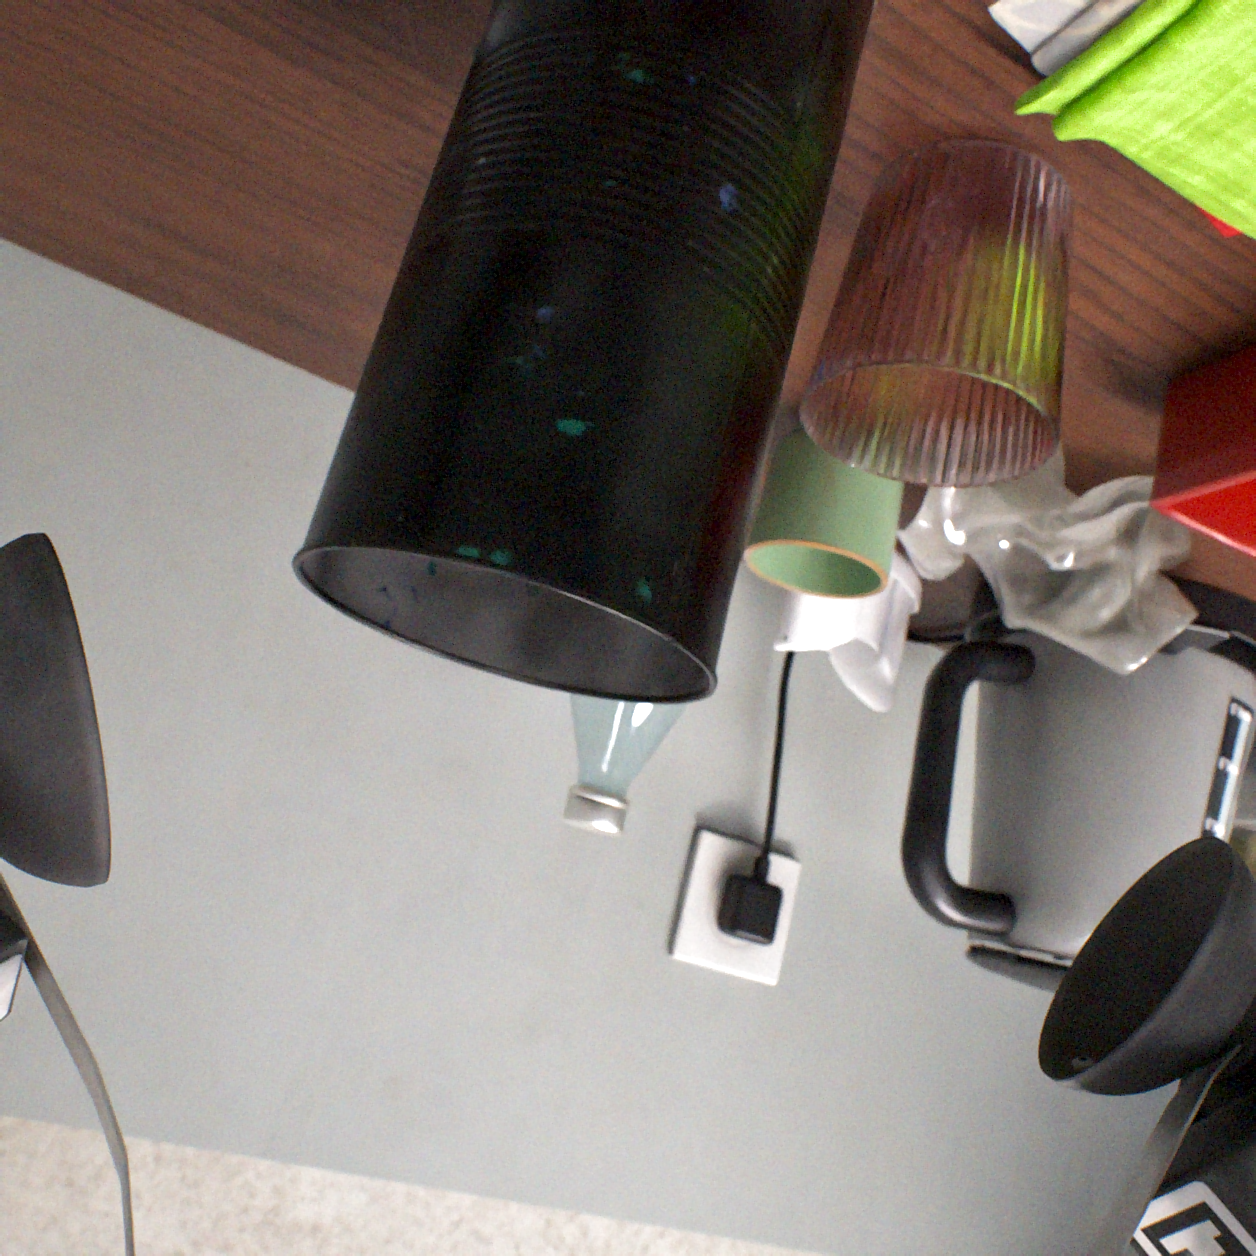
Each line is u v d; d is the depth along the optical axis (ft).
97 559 2.008
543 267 0.751
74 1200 1.862
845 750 2.655
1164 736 1.962
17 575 0.375
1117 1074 0.455
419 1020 2.143
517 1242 2.167
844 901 2.596
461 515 0.704
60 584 0.372
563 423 0.721
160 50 1.345
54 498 1.991
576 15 0.815
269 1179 1.993
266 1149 1.998
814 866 2.574
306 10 1.215
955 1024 2.685
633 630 0.988
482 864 2.238
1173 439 1.384
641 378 0.743
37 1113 1.856
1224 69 0.934
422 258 0.810
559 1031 2.260
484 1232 2.143
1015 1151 2.712
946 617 2.497
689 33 0.804
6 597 0.370
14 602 0.368
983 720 2.208
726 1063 2.411
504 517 0.702
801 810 2.579
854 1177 2.509
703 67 0.802
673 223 0.770
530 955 2.255
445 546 0.699
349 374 2.097
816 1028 2.518
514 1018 2.224
